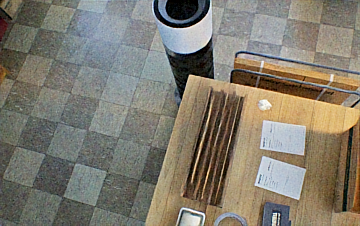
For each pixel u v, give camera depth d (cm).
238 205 107.2
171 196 110.4
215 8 239.9
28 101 230.8
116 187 204.0
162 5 130.5
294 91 181.1
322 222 102.8
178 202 109.5
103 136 216.1
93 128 218.8
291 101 116.9
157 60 230.7
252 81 183.7
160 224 107.8
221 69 223.1
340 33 222.6
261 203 106.6
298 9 232.3
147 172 205.1
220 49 228.3
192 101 121.0
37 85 234.3
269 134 113.7
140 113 218.7
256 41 227.4
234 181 109.8
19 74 239.0
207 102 115.9
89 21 248.0
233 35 230.9
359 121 90.6
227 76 220.9
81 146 215.4
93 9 251.4
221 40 230.6
